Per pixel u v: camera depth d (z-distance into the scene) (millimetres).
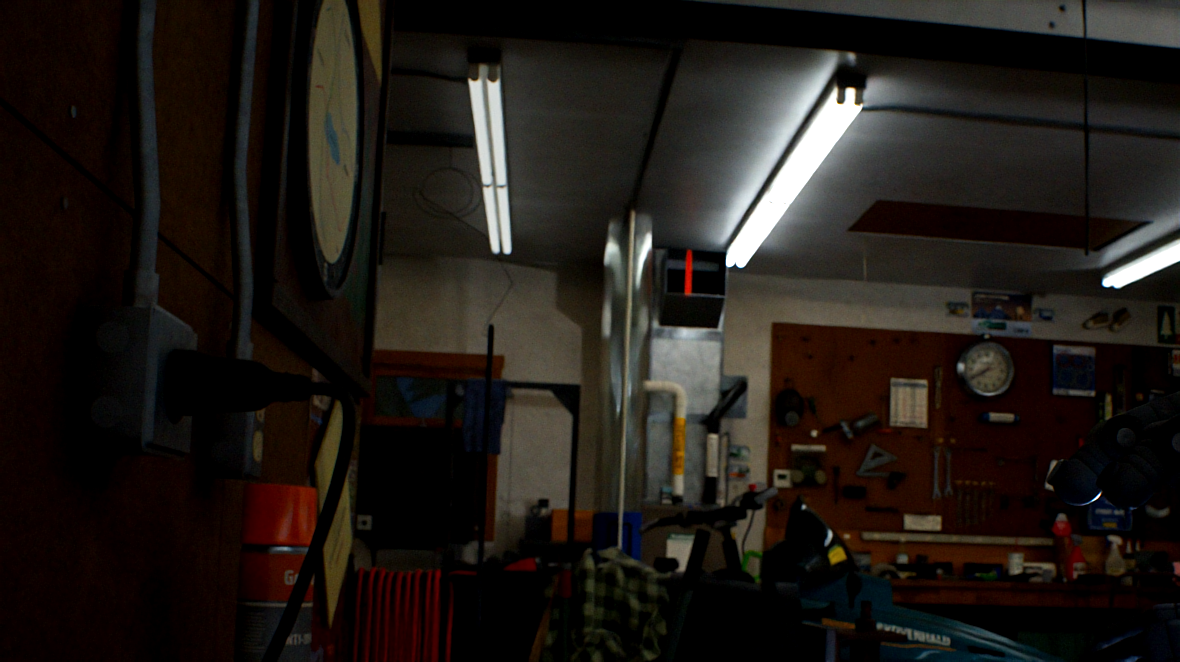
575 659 3795
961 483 7136
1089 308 7315
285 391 855
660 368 6515
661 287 6489
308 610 1041
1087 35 3428
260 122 1293
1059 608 7160
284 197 1395
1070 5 3429
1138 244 6066
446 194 5684
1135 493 323
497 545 6864
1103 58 3524
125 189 886
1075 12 3429
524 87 4315
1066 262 6503
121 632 922
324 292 1576
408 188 5603
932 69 4010
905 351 7152
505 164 5063
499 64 3993
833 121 4415
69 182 778
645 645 3856
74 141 782
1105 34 3434
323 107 1515
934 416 7144
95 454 852
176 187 1010
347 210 1744
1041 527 7169
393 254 6905
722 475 7019
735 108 4452
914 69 4018
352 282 1930
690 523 4259
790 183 5184
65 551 802
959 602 6378
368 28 1947
